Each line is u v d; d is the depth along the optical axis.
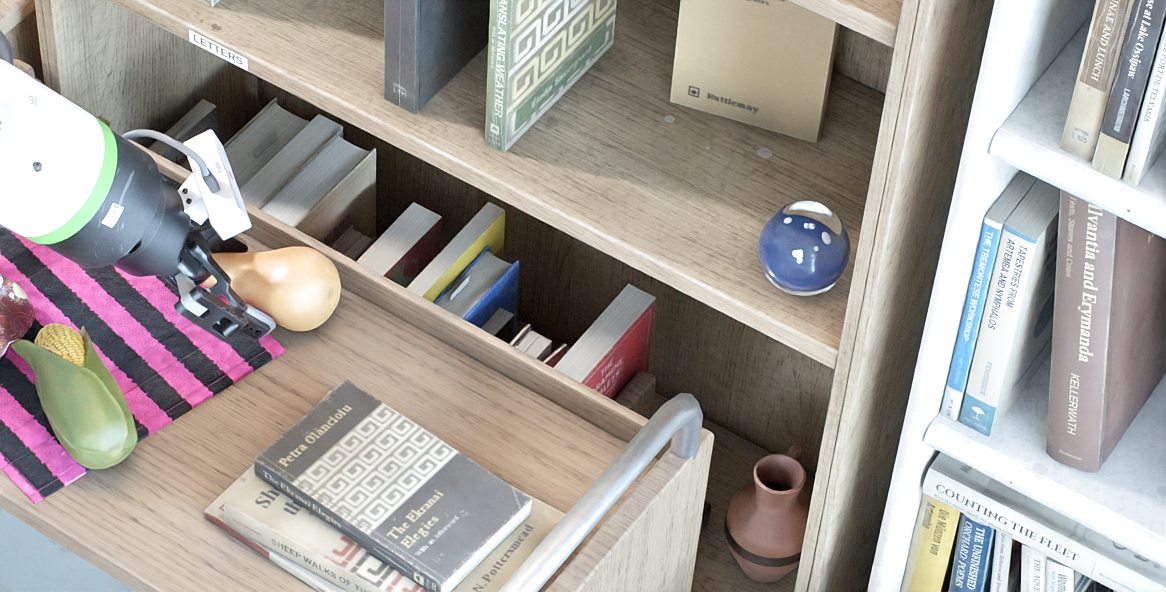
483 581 2.015
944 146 1.959
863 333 2.010
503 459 2.141
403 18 2.129
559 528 1.936
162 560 2.055
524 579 1.902
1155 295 1.973
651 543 2.091
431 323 2.213
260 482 2.066
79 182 2.009
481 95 2.214
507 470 2.133
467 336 2.195
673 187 2.155
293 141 2.525
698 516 2.167
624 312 2.412
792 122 2.188
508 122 2.151
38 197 1.994
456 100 2.209
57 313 2.212
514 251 2.652
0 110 1.948
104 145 2.031
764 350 2.530
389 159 2.675
